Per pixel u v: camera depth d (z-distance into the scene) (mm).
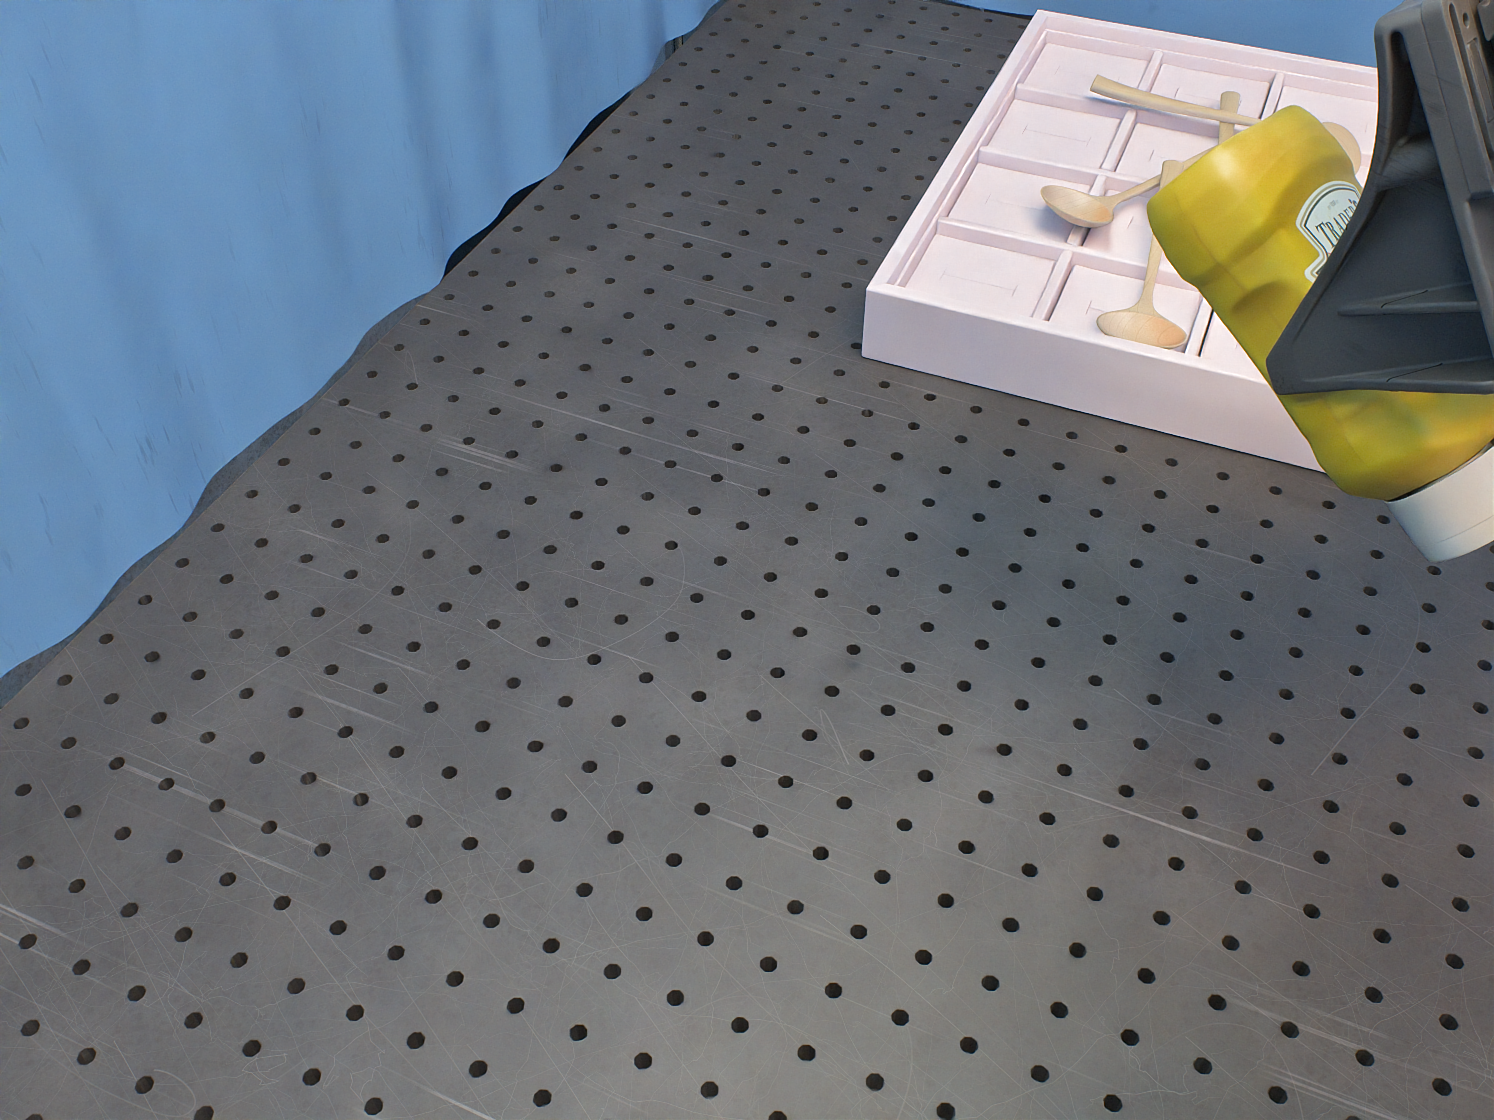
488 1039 490
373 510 676
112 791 563
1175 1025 494
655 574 646
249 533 665
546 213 858
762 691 598
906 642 617
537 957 512
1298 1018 495
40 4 519
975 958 512
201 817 554
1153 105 858
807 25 1033
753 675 604
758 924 521
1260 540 661
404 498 682
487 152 824
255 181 649
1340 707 592
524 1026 494
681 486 687
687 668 607
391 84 715
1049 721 587
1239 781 566
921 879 535
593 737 581
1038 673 605
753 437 713
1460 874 536
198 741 580
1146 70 908
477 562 652
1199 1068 492
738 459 701
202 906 527
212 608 632
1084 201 790
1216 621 626
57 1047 489
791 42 1015
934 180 799
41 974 508
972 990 503
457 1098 476
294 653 613
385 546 659
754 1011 498
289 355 710
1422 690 600
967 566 649
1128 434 714
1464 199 348
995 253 774
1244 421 690
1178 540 661
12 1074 482
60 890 532
